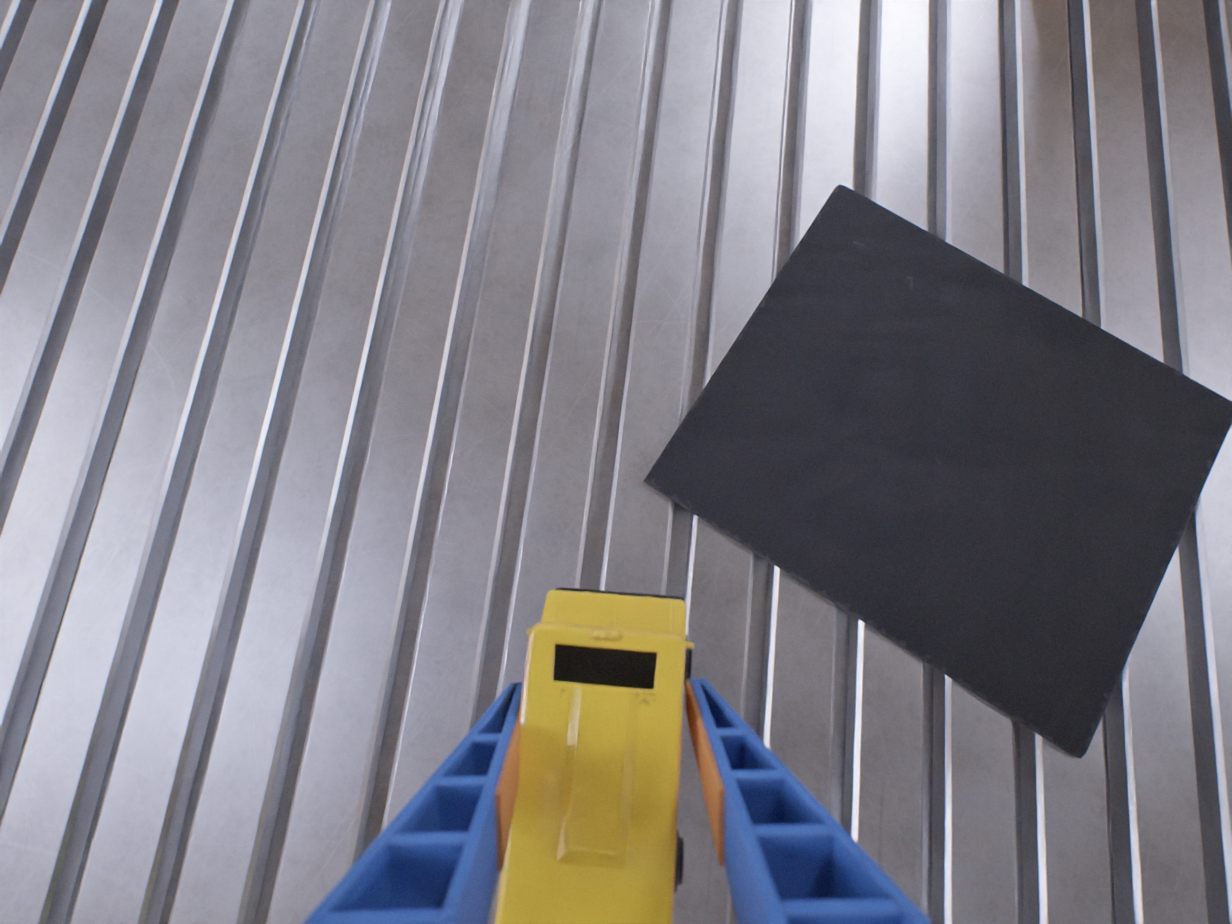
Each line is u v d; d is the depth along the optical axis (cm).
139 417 26.0
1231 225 29.5
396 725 24.7
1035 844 23.2
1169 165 29.4
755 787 11.6
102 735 23.7
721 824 11.4
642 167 30.3
